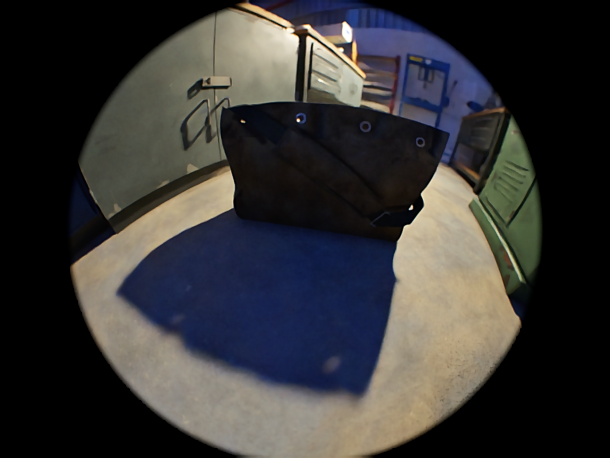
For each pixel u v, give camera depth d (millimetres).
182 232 362
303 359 184
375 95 2200
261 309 241
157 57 171
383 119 216
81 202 210
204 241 346
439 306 238
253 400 129
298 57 654
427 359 163
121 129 217
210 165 593
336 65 831
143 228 359
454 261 331
